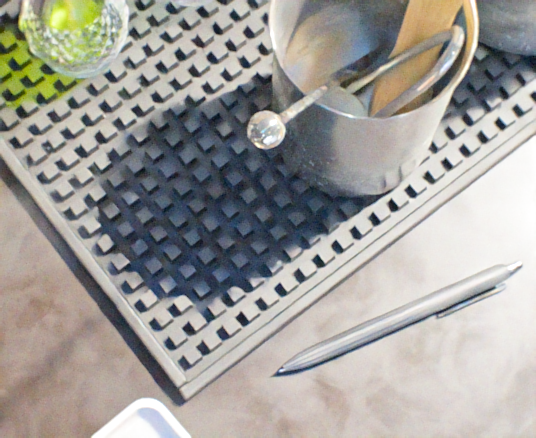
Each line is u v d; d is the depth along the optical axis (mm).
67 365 710
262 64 755
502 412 707
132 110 746
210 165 738
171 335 706
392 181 713
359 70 716
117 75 745
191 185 735
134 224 728
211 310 710
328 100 732
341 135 635
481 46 753
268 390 708
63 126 743
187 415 704
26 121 744
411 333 718
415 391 709
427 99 694
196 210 725
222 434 701
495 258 729
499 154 736
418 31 620
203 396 707
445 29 589
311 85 741
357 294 723
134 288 714
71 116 745
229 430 702
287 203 727
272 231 722
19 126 743
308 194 734
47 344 713
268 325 708
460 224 734
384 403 707
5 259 725
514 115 749
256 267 723
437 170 733
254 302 717
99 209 730
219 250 725
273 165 739
